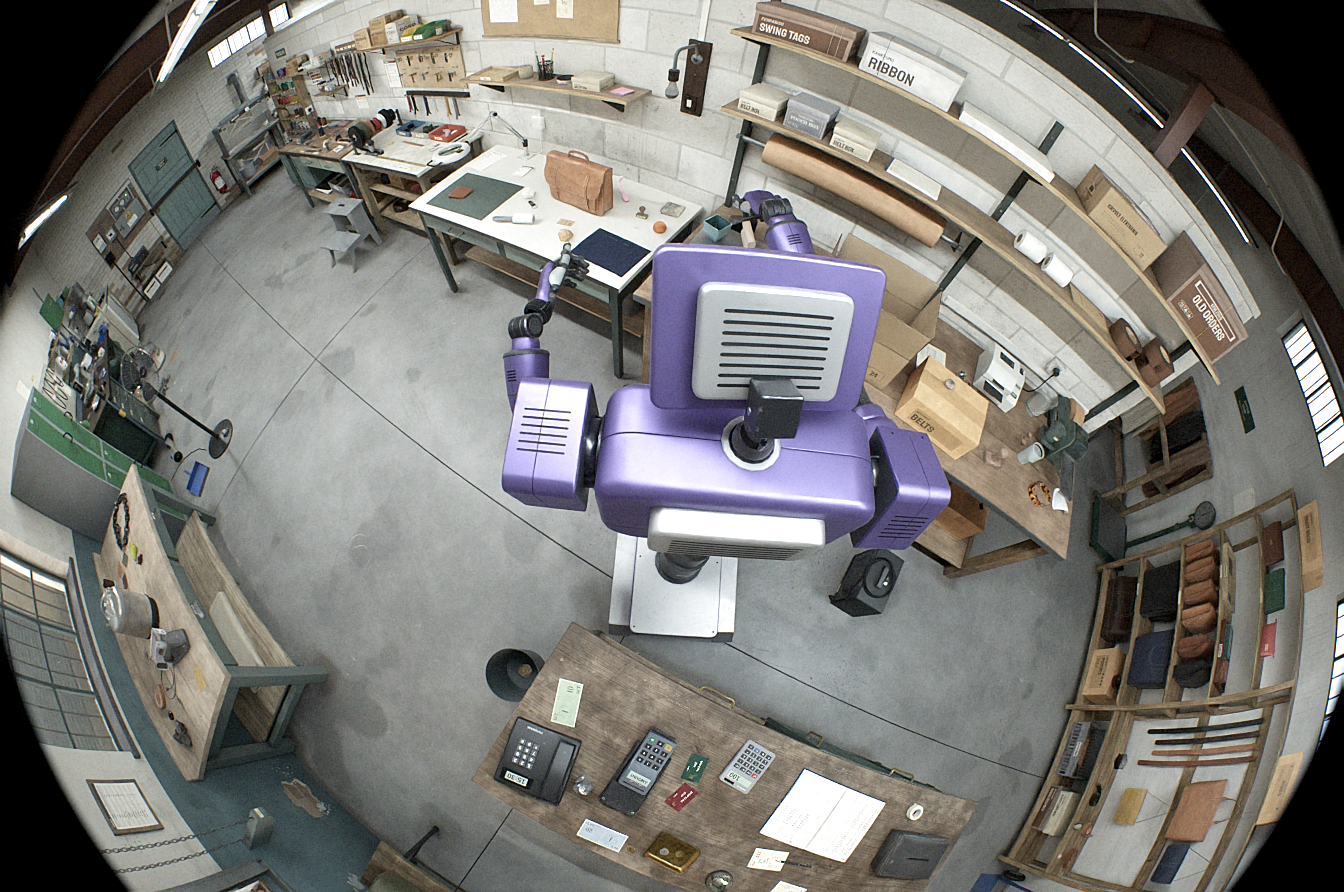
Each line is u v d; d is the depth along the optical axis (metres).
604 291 1.828
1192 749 0.760
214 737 0.844
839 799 0.991
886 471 0.775
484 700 1.787
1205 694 0.913
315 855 0.891
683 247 0.515
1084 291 1.164
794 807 0.976
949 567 2.203
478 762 1.660
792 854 0.921
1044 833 1.477
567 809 0.935
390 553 1.983
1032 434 1.606
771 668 1.986
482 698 1.789
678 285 0.541
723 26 1.081
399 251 2.749
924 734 1.885
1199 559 1.325
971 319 1.647
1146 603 1.692
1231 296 0.559
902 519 0.779
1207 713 0.800
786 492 0.694
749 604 2.095
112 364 1.578
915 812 0.976
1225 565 1.047
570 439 0.720
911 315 1.514
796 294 0.539
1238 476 1.226
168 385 2.102
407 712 1.697
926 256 1.567
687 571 1.533
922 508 0.750
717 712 1.085
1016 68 0.674
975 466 1.501
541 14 1.204
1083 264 1.084
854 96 1.135
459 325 2.525
